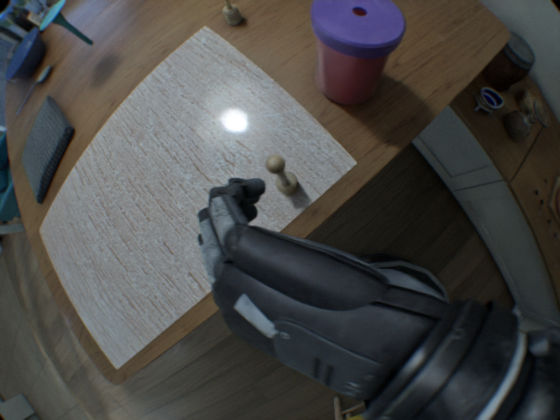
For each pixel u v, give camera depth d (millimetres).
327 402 978
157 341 274
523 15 325
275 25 265
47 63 331
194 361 1058
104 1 315
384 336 63
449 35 236
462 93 519
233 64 268
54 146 288
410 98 244
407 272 724
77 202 294
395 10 142
